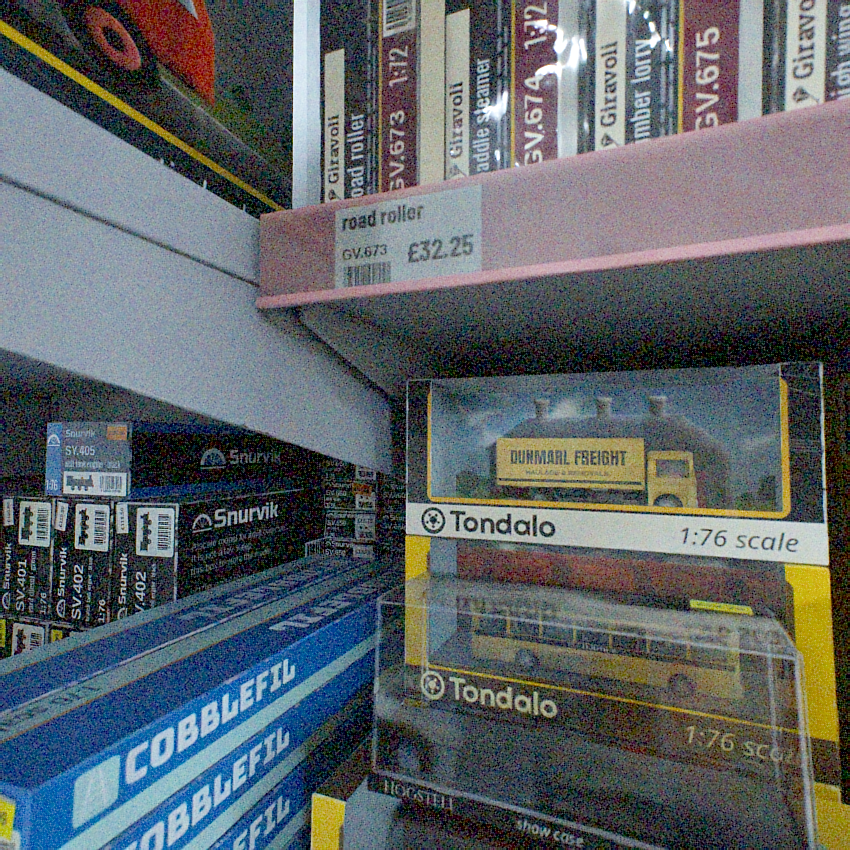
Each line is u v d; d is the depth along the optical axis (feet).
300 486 1.864
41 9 0.782
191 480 1.548
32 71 0.767
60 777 0.594
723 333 1.150
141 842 0.682
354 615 1.146
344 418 1.032
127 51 0.902
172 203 0.658
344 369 1.034
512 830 0.690
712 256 0.562
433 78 0.740
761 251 0.550
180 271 0.677
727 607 0.736
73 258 0.555
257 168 1.187
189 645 0.957
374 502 1.714
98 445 1.424
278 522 1.657
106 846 0.643
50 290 0.534
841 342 1.258
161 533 1.323
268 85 1.226
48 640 1.449
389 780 0.756
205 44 1.057
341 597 1.247
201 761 0.767
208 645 0.956
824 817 0.736
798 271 0.749
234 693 0.825
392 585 1.354
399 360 1.176
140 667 0.867
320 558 1.673
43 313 0.528
